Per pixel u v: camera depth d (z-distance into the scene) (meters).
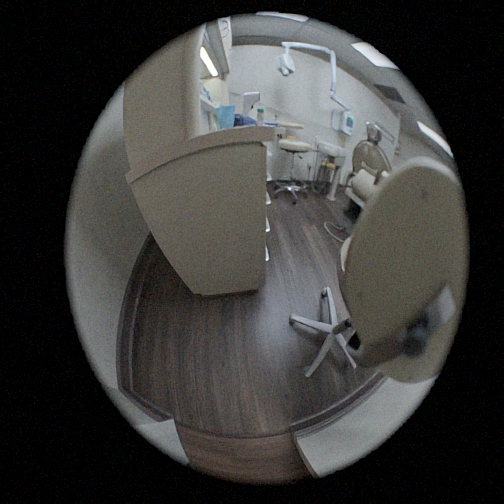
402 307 0.092
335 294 0.887
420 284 0.067
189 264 0.556
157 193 0.300
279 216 1.486
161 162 0.236
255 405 0.437
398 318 0.096
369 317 0.148
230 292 0.873
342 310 0.801
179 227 0.412
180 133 0.229
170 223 0.389
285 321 0.779
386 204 0.108
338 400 0.399
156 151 0.230
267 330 0.742
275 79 0.877
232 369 0.575
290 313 0.813
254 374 0.566
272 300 0.873
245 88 0.936
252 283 0.767
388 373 0.091
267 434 0.295
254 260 0.623
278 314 0.810
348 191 1.243
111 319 0.330
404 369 0.060
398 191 0.086
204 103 0.314
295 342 0.691
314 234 1.307
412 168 0.056
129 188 0.653
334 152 1.187
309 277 0.989
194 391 0.434
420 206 0.059
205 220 0.423
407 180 0.069
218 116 0.257
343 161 1.411
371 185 0.889
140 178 0.238
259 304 0.853
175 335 0.647
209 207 0.394
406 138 1.302
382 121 1.081
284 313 0.814
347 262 0.204
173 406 0.300
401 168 0.072
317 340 0.688
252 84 0.907
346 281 0.209
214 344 0.661
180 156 0.250
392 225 0.105
